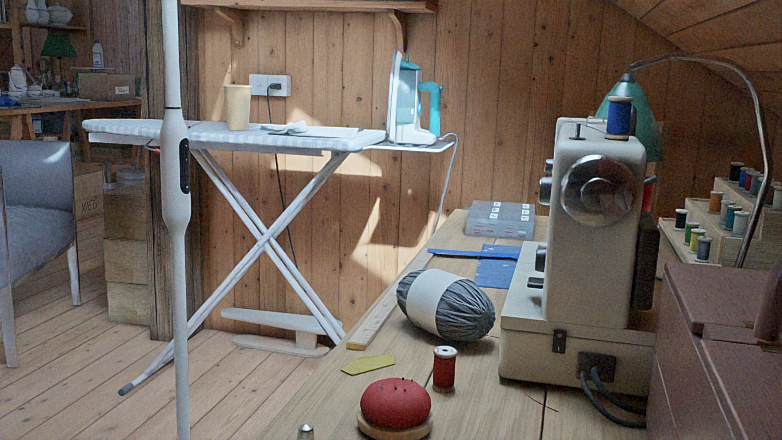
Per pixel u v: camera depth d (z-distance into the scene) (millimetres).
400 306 961
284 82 2613
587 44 2378
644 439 696
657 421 642
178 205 1313
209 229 2858
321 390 775
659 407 638
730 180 1545
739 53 1651
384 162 2628
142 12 2559
